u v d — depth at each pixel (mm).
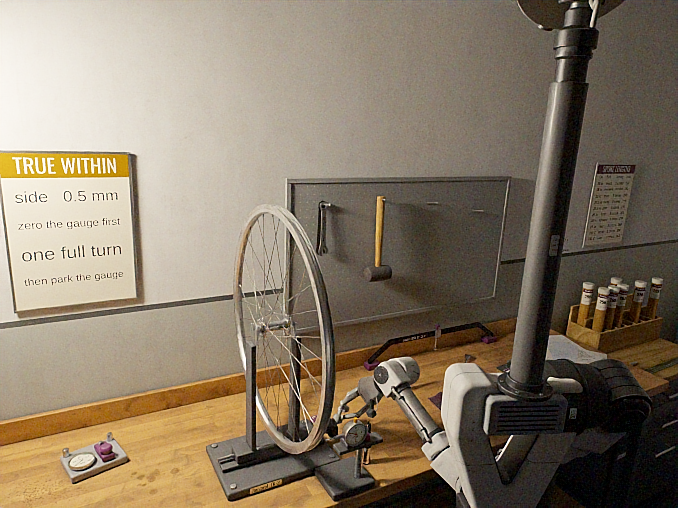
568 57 700
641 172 2591
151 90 1386
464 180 1992
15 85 1236
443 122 1898
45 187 1311
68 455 1335
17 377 1395
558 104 716
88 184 1358
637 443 2021
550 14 730
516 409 824
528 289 788
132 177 1416
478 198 2057
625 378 894
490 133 2026
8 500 1206
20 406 1417
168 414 1584
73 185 1341
